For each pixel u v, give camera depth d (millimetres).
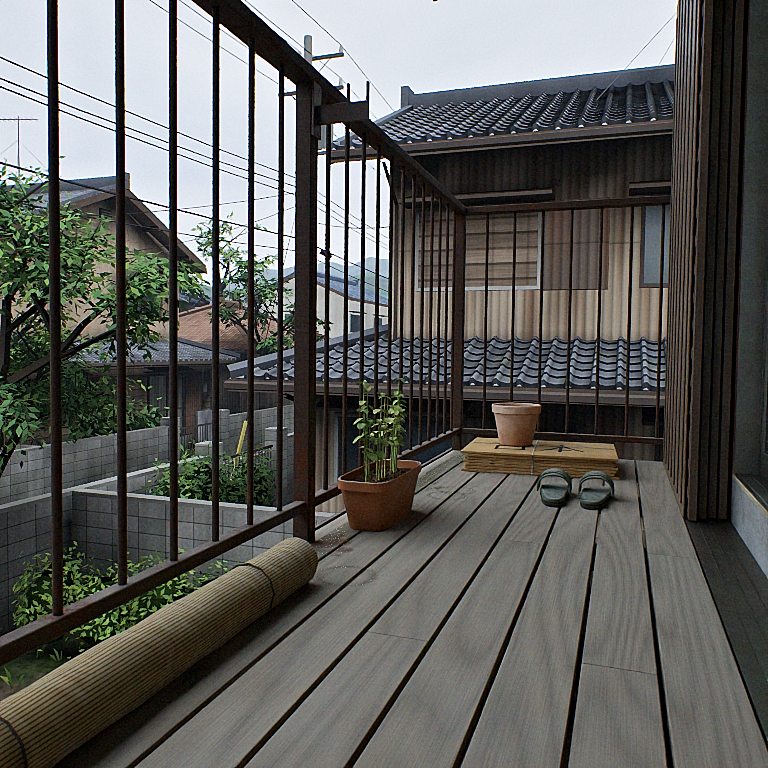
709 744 790
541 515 1875
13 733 667
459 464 2684
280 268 1446
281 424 1462
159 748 769
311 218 1542
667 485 2314
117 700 790
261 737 794
